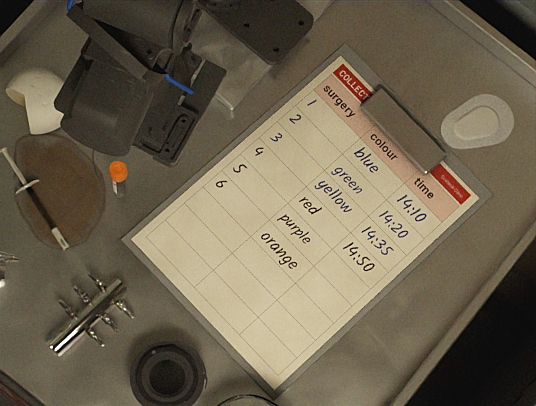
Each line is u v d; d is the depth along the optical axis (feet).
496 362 8.146
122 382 4.708
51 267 4.754
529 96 5.082
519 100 5.075
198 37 4.929
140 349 4.737
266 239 4.850
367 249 4.886
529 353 6.509
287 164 4.911
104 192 4.825
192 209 4.839
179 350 4.634
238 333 4.775
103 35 3.561
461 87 5.058
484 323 8.182
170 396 4.614
